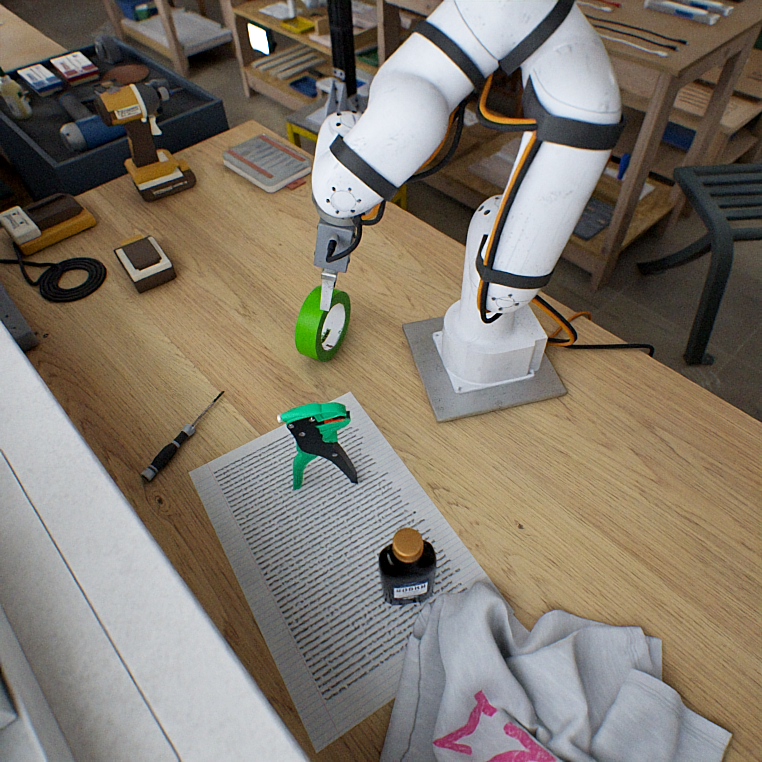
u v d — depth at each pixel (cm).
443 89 55.6
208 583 70.5
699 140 211.5
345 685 62.8
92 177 132.6
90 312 102.0
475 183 245.2
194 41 351.1
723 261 178.7
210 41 355.9
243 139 138.8
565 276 230.9
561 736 55.1
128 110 109.3
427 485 78.0
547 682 58.1
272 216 118.4
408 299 101.3
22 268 108.7
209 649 46.1
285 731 42.4
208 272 107.8
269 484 78.9
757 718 59.6
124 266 104.6
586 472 78.4
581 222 225.1
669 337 208.2
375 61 251.3
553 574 69.8
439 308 99.6
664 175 251.4
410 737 57.8
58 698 44.2
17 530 53.2
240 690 44.2
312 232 114.6
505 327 81.4
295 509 76.4
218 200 122.8
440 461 80.3
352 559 71.8
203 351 95.1
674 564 70.0
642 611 66.7
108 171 134.4
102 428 85.9
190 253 111.6
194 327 98.7
